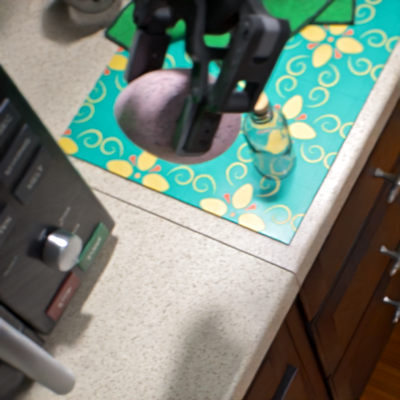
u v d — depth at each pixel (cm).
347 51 81.9
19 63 86.1
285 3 83.2
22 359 59.4
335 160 78.3
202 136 48.7
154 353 73.9
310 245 76.1
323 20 83.1
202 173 79.1
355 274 104.7
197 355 73.4
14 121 57.5
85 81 84.5
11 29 87.7
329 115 79.7
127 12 85.6
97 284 76.7
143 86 50.7
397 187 92.7
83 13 87.4
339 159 78.3
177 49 84.1
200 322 74.4
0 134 56.8
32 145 60.4
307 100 80.5
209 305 74.8
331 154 78.2
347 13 83.1
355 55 81.6
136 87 51.0
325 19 83.1
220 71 44.6
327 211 77.0
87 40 86.1
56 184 65.4
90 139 81.7
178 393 72.4
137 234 78.0
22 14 88.2
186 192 78.6
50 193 65.1
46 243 67.0
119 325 75.1
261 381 83.9
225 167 79.0
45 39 86.8
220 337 73.7
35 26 87.5
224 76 44.4
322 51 82.2
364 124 79.3
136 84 51.2
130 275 76.7
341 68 81.3
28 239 64.9
